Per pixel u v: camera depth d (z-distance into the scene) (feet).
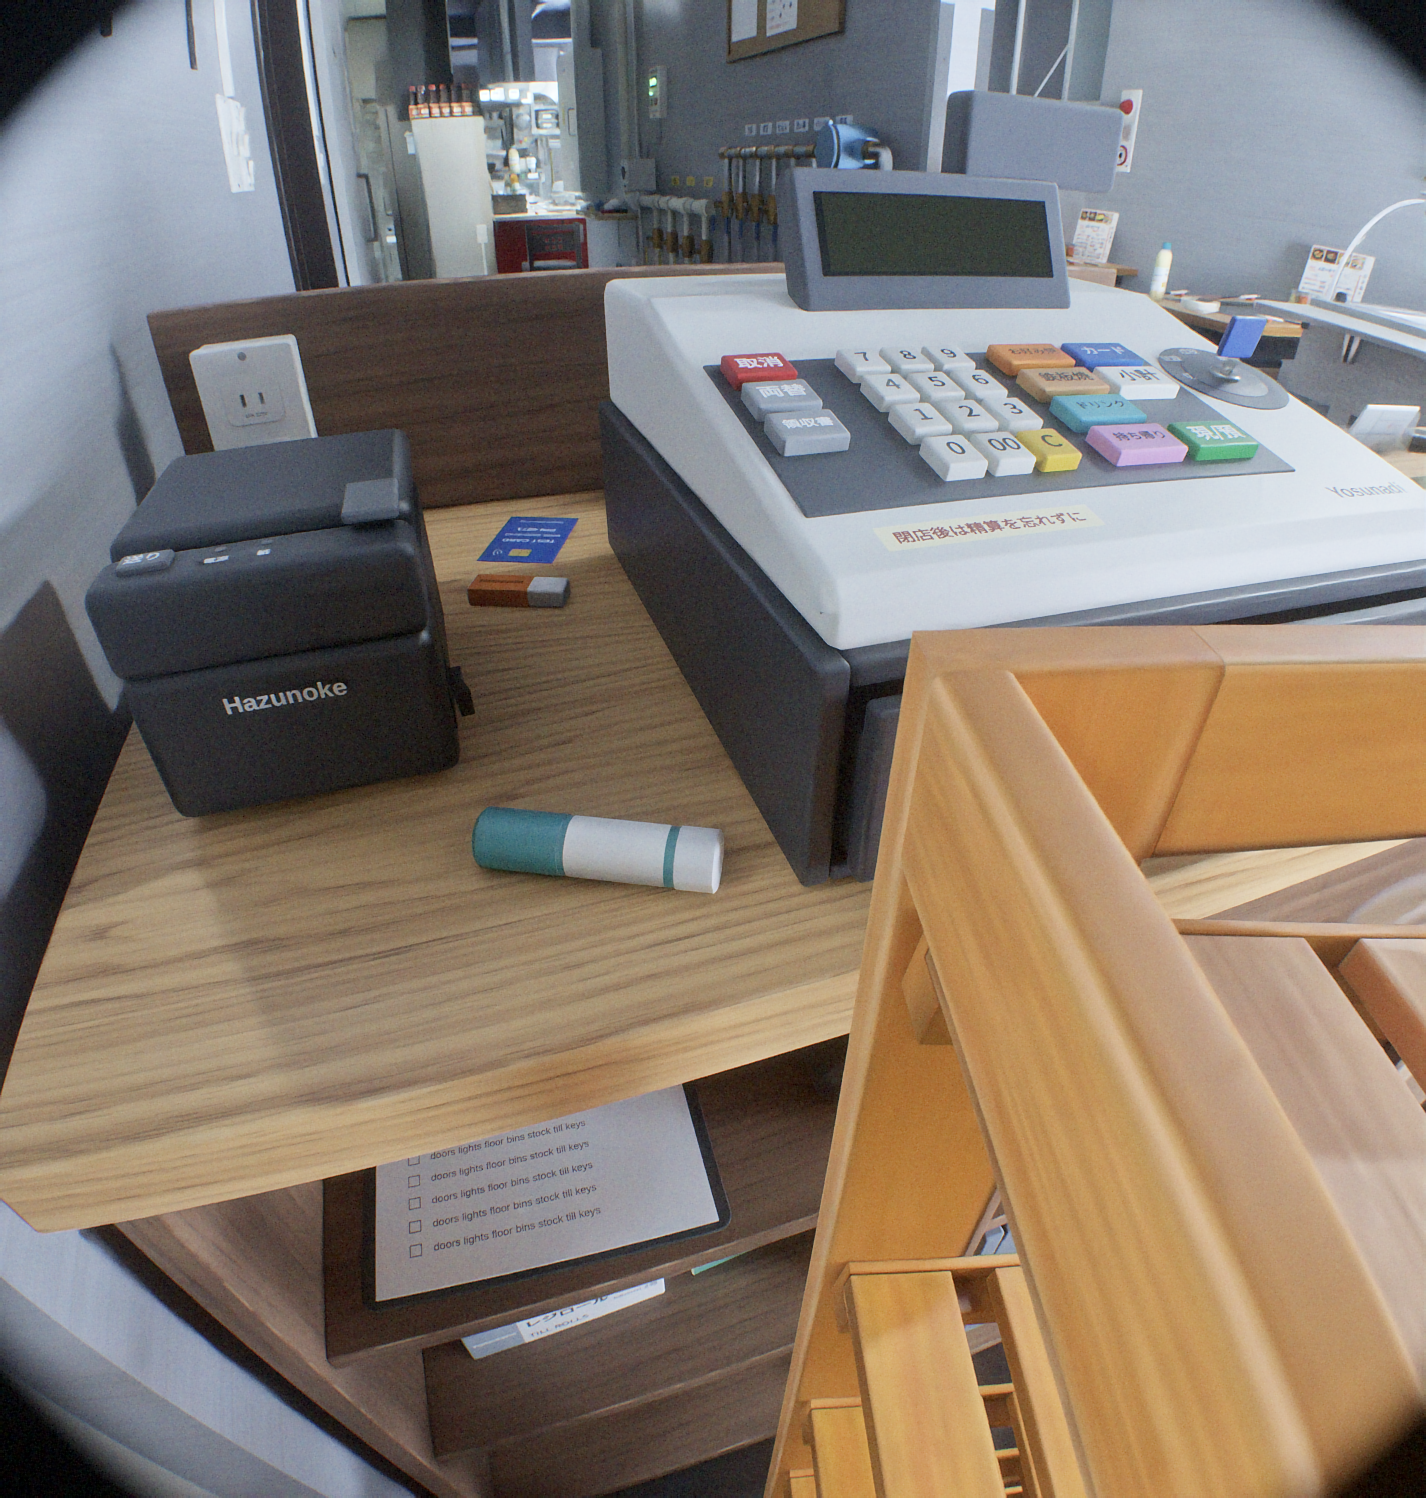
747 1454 2.791
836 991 0.981
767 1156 1.780
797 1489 1.747
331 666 1.078
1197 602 0.999
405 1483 2.098
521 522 2.096
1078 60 16.092
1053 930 0.346
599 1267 1.584
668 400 1.286
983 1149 0.857
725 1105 1.878
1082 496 1.028
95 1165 0.755
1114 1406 0.283
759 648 1.028
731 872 1.101
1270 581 1.058
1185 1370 0.240
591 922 1.028
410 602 1.067
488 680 1.486
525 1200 1.676
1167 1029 0.295
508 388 2.073
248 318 1.786
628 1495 2.671
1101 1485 0.287
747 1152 1.787
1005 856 0.396
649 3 9.508
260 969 0.958
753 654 1.055
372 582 1.035
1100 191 1.634
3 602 1.168
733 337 1.275
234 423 1.807
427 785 1.243
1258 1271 0.223
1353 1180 0.473
